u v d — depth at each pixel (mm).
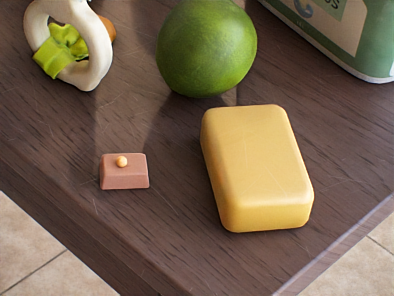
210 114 620
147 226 586
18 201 759
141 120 656
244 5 766
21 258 1544
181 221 591
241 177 579
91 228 598
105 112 659
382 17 658
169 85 660
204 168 627
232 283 559
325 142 655
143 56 707
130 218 590
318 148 650
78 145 633
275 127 615
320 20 710
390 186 629
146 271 573
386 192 625
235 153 594
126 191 606
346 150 651
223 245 580
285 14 744
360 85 704
